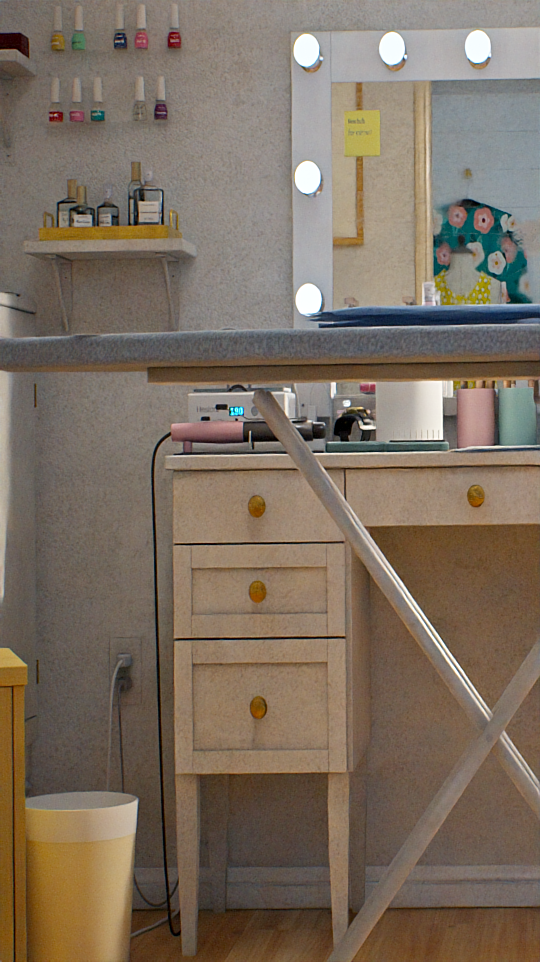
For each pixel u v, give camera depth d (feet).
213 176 15.305
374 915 8.767
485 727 8.853
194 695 13.807
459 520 13.731
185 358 8.558
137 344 8.634
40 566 15.331
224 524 13.780
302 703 13.784
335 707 13.750
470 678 15.226
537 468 13.716
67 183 15.132
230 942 14.237
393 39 14.795
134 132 15.326
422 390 14.166
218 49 15.309
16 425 14.647
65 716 15.320
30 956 13.112
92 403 15.325
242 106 15.301
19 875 11.865
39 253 14.786
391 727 15.242
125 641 15.288
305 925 14.715
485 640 15.224
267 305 15.288
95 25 15.339
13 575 14.527
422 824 8.781
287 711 13.787
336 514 8.880
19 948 11.861
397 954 13.828
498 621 15.221
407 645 15.242
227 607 13.803
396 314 8.603
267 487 13.773
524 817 15.208
